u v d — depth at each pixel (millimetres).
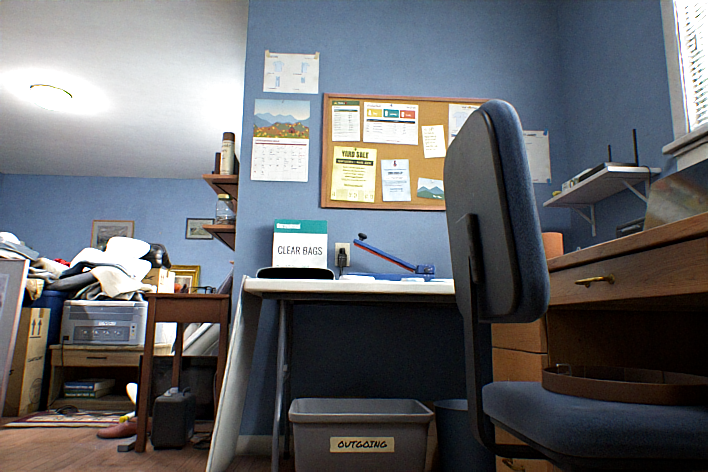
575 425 746
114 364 3308
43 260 3599
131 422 2532
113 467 1990
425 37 2613
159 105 4281
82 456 2144
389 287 1751
